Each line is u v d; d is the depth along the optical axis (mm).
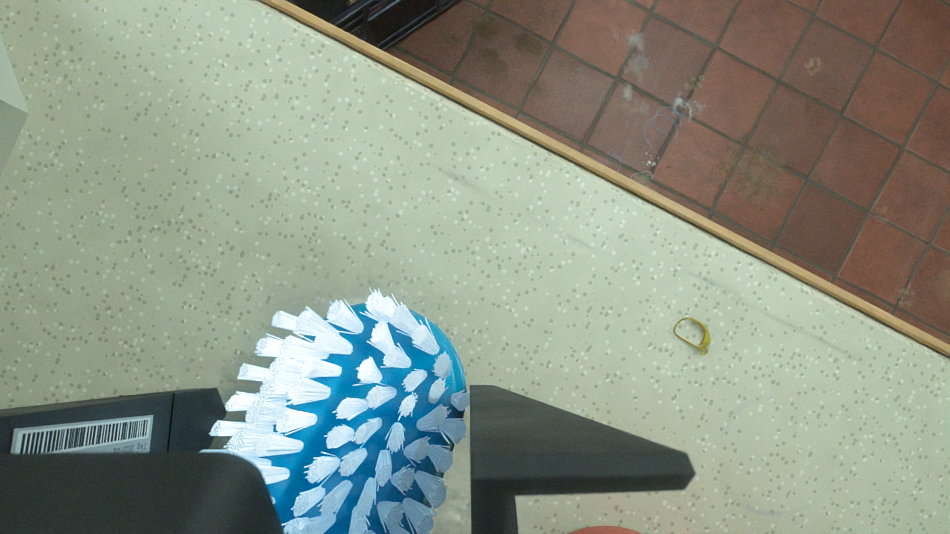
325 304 201
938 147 1108
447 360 124
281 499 129
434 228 200
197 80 196
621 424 206
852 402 207
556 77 1085
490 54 1080
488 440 50
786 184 1107
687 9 1083
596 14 1080
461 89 1083
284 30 195
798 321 205
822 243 1115
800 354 206
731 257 203
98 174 197
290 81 196
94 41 194
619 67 1087
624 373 205
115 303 200
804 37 1090
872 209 1114
